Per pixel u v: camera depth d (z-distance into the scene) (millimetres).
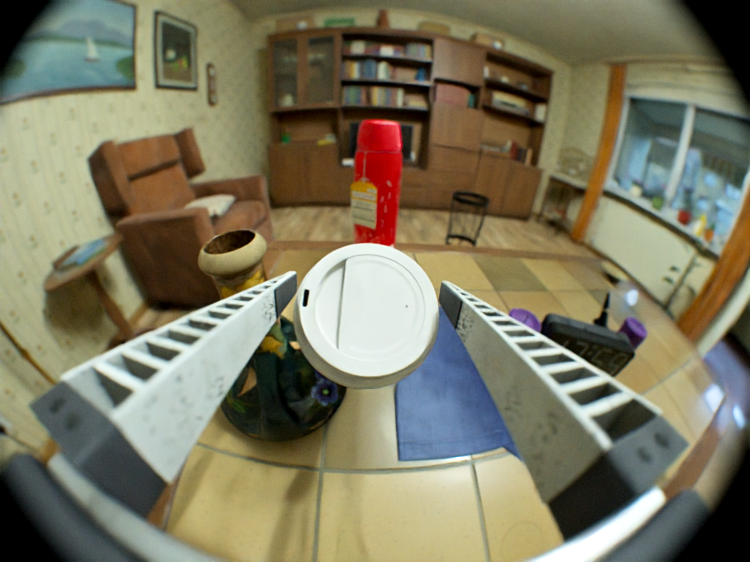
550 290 439
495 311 91
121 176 658
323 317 121
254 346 85
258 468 171
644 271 1250
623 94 995
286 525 127
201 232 815
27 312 290
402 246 576
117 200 687
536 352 57
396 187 389
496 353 70
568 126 2100
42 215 351
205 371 52
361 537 124
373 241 436
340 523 135
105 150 542
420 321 120
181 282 947
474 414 222
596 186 1743
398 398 248
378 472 181
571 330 233
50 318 411
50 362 374
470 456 188
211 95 1378
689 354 205
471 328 92
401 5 1449
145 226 761
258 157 2611
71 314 535
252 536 111
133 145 743
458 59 1664
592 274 506
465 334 98
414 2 1360
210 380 54
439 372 279
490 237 2113
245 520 123
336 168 2328
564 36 1114
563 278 481
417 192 2483
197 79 1150
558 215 2314
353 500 155
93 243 528
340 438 209
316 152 2219
